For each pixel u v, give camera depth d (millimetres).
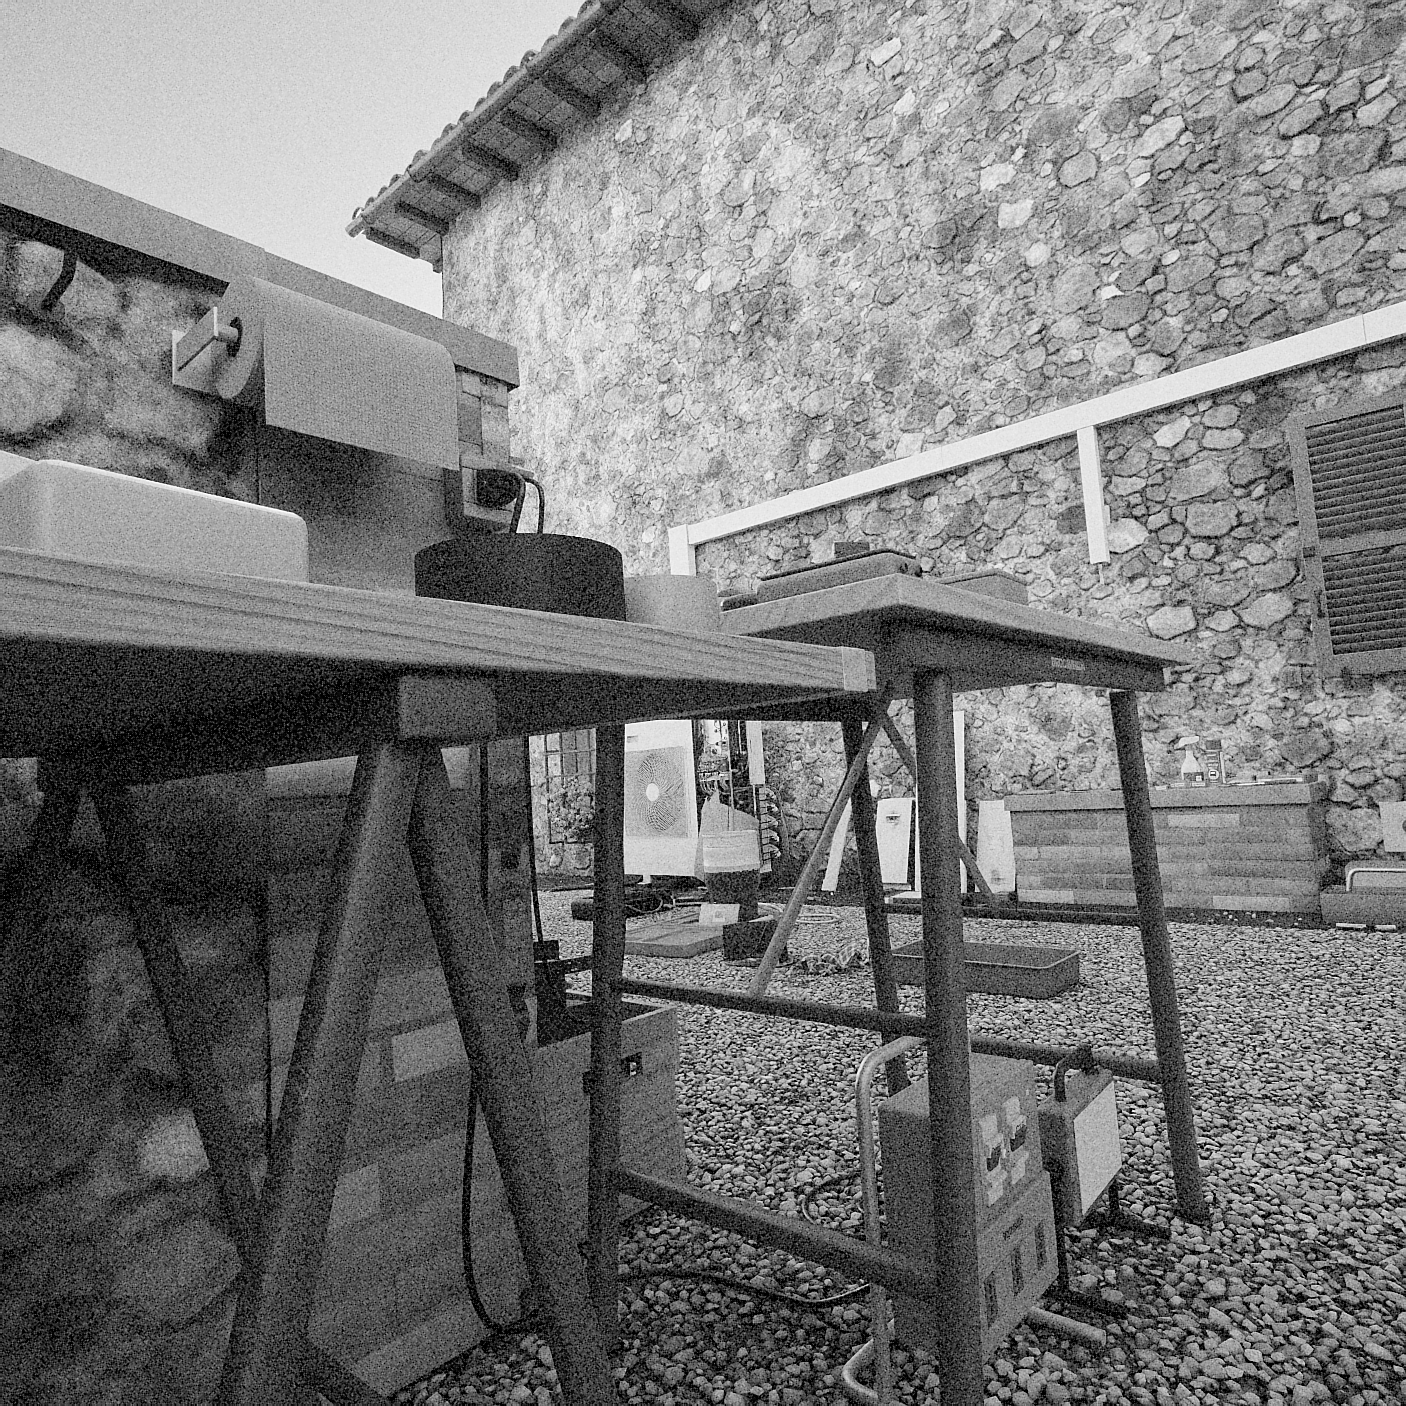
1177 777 4292
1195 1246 1234
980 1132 961
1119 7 4550
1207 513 4216
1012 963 2864
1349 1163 1436
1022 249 4853
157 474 963
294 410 901
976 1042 1501
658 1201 1030
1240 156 4187
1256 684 4090
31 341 887
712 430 6276
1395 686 3758
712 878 3945
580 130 7272
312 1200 359
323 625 355
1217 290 4230
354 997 380
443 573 489
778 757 5838
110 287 937
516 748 1243
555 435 7392
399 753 407
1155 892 1303
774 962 1024
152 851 902
